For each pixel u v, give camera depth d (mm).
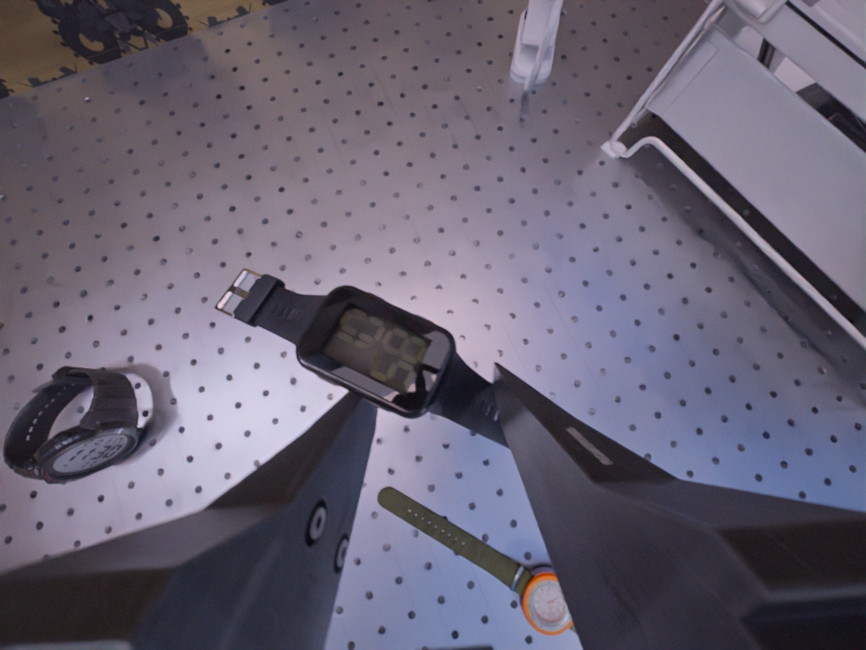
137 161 279
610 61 298
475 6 310
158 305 256
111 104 290
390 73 296
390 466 233
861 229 195
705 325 252
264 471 59
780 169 208
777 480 231
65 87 294
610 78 294
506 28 305
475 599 218
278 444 236
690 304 255
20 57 272
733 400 241
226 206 271
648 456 238
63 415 240
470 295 257
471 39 303
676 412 240
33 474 193
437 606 217
